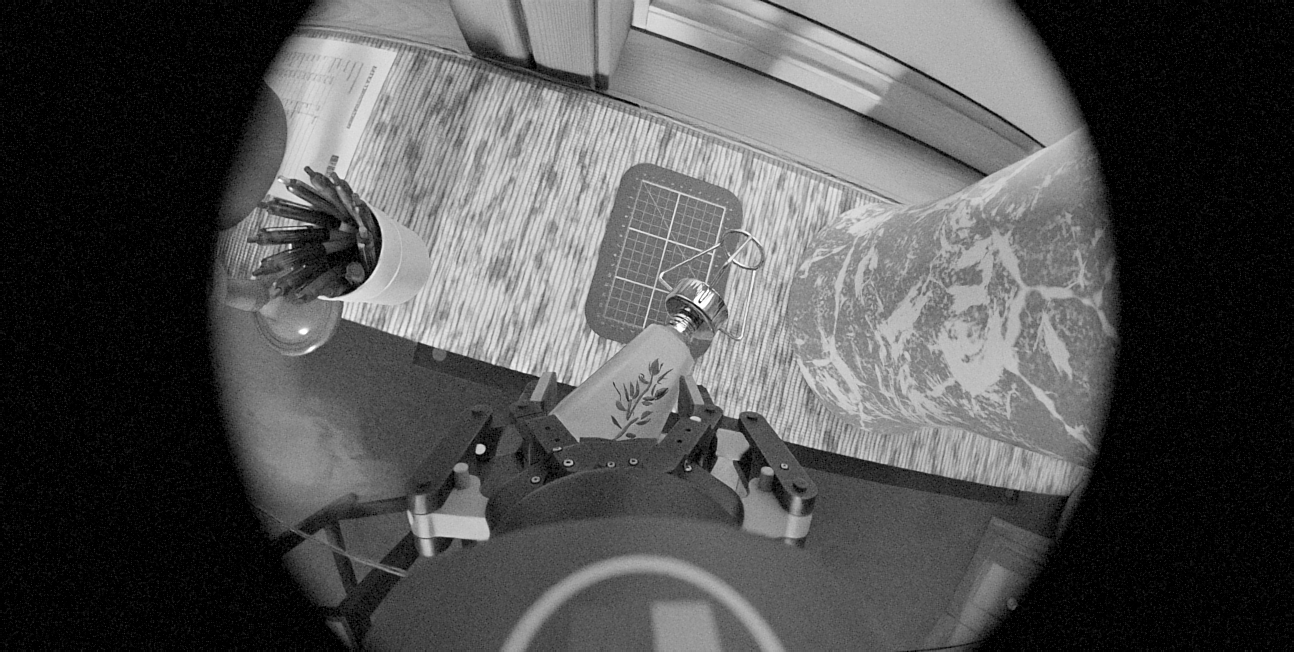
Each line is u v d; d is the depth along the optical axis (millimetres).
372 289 290
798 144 484
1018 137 487
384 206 365
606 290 389
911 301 273
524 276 381
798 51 462
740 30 452
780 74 479
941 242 253
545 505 88
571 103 399
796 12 433
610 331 387
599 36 367
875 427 395
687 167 412
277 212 244
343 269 303
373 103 369
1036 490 454
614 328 387
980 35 371
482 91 387
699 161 414
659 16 440
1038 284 174
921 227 287
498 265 378
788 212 425
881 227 345
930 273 256
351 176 362
